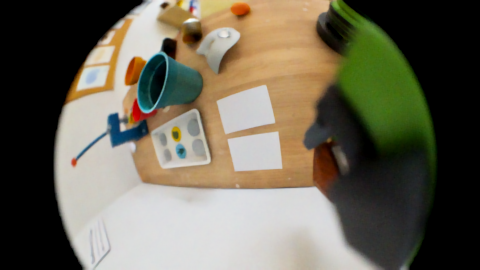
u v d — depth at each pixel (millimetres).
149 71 185
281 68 226
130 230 230
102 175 376
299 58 198
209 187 448
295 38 170
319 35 137
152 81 219
